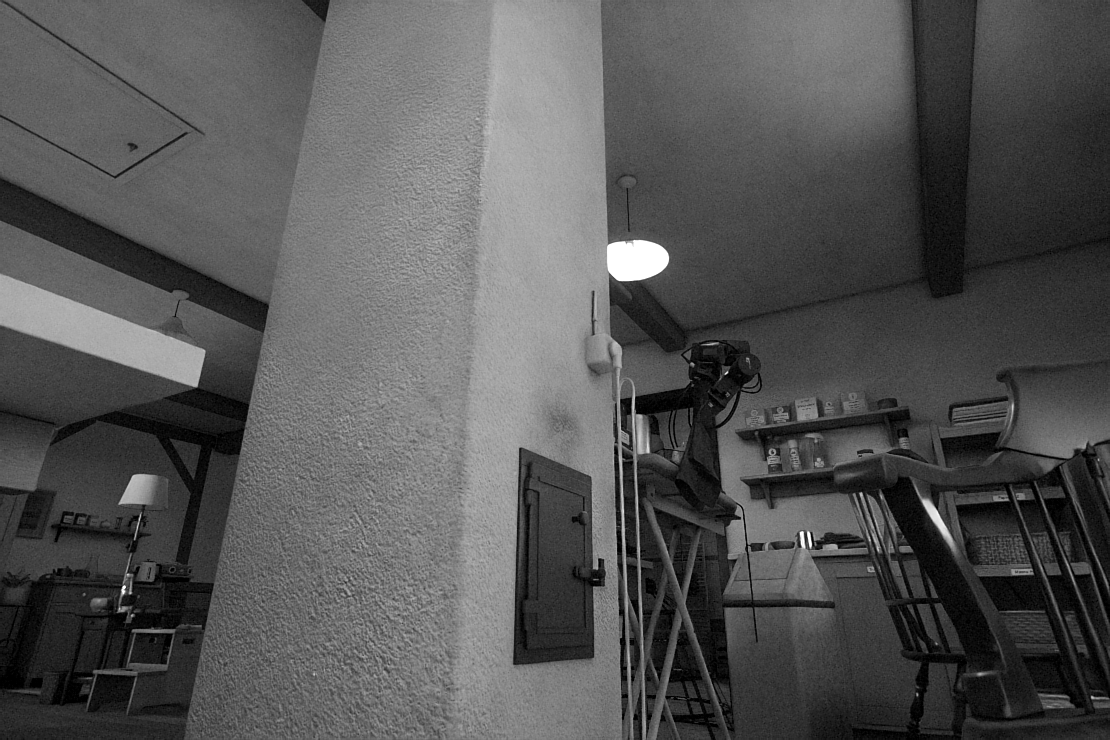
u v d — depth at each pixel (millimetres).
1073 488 2803
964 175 2742
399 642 842
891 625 2930
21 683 5280
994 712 539
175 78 2459
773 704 2539
